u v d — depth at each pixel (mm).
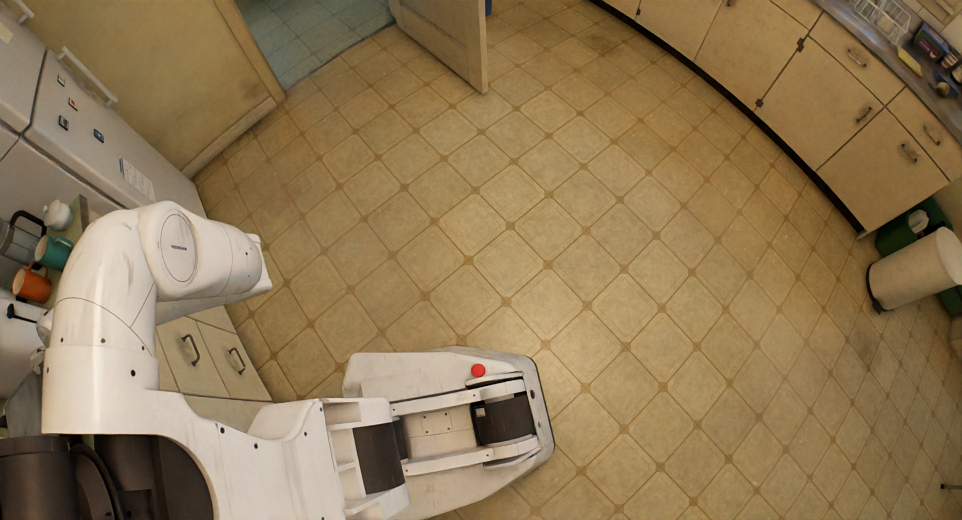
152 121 1407
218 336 1225
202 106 1595
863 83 1146
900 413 1267
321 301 1560
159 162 1391
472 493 967
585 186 1741
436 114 1900
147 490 193
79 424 151
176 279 282
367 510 475
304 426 409
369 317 1536
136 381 200
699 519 1205
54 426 141
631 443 1343
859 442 1245
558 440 1358
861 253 1605
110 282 204
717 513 1207
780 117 1666
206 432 256
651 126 1872
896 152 1168
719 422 1351
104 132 967
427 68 2029
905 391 1306
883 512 1089
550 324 1521
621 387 1425
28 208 664
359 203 1723
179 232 296
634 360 1461
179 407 236
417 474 899
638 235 1653
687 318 1516
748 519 1182
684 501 1240
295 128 1903
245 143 1885
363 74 2031
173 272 278
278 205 1731
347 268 1612
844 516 1119
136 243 238
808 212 1696
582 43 2104
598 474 1304
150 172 1242
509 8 2236
